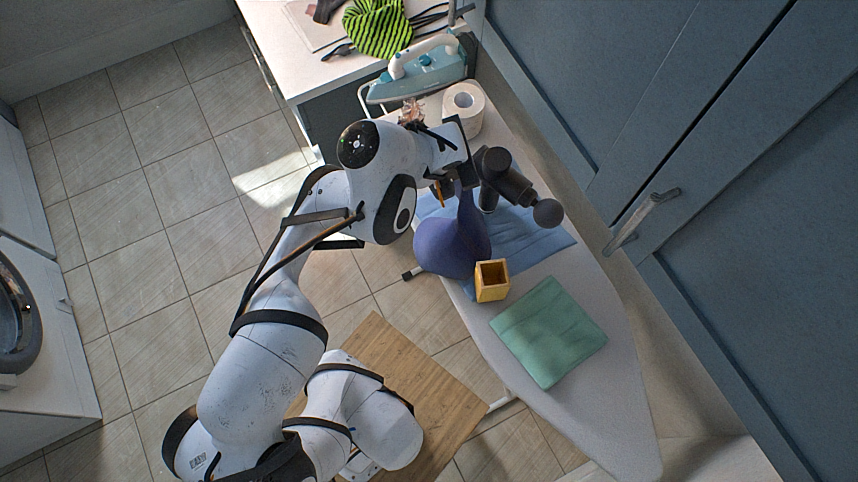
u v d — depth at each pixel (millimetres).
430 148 847
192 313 2227
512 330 1259
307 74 1536
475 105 1376
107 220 2382
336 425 886
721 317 624
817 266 467
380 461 966
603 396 1222
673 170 573
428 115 1494
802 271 484
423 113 1496
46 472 2020
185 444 703
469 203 1155
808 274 479
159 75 2654
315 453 831
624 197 685
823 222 441
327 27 1589
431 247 1269
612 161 674
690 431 1567
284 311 690
